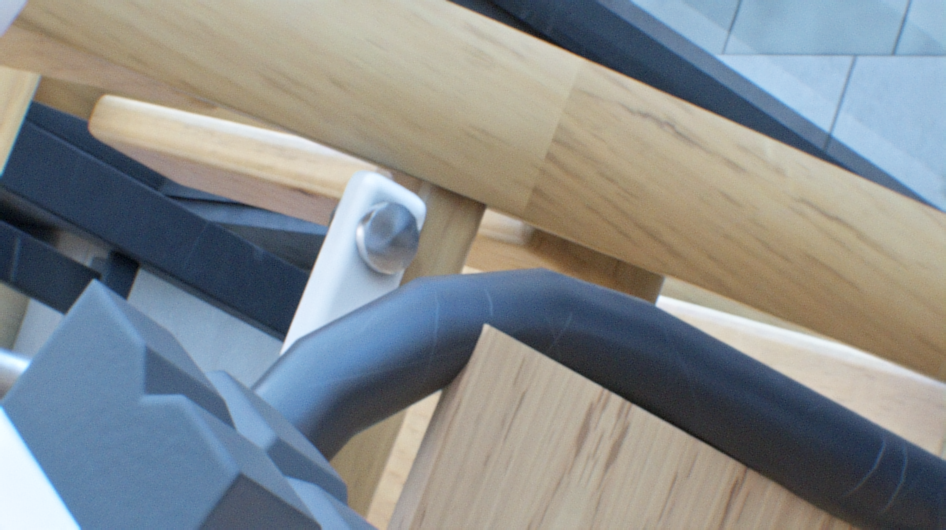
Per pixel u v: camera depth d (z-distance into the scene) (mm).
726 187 658
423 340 506
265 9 595
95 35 576
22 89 923
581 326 522
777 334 811
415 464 514
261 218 2198
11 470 126
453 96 619
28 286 2592
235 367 2359
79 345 130
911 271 687
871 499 556
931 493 561
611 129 640
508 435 516
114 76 643
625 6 1336
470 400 510
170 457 123
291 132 616
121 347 128
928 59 1698
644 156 646
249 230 2229
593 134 638
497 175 627
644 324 530
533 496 521
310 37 601
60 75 702
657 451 536
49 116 2328
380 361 502
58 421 129
